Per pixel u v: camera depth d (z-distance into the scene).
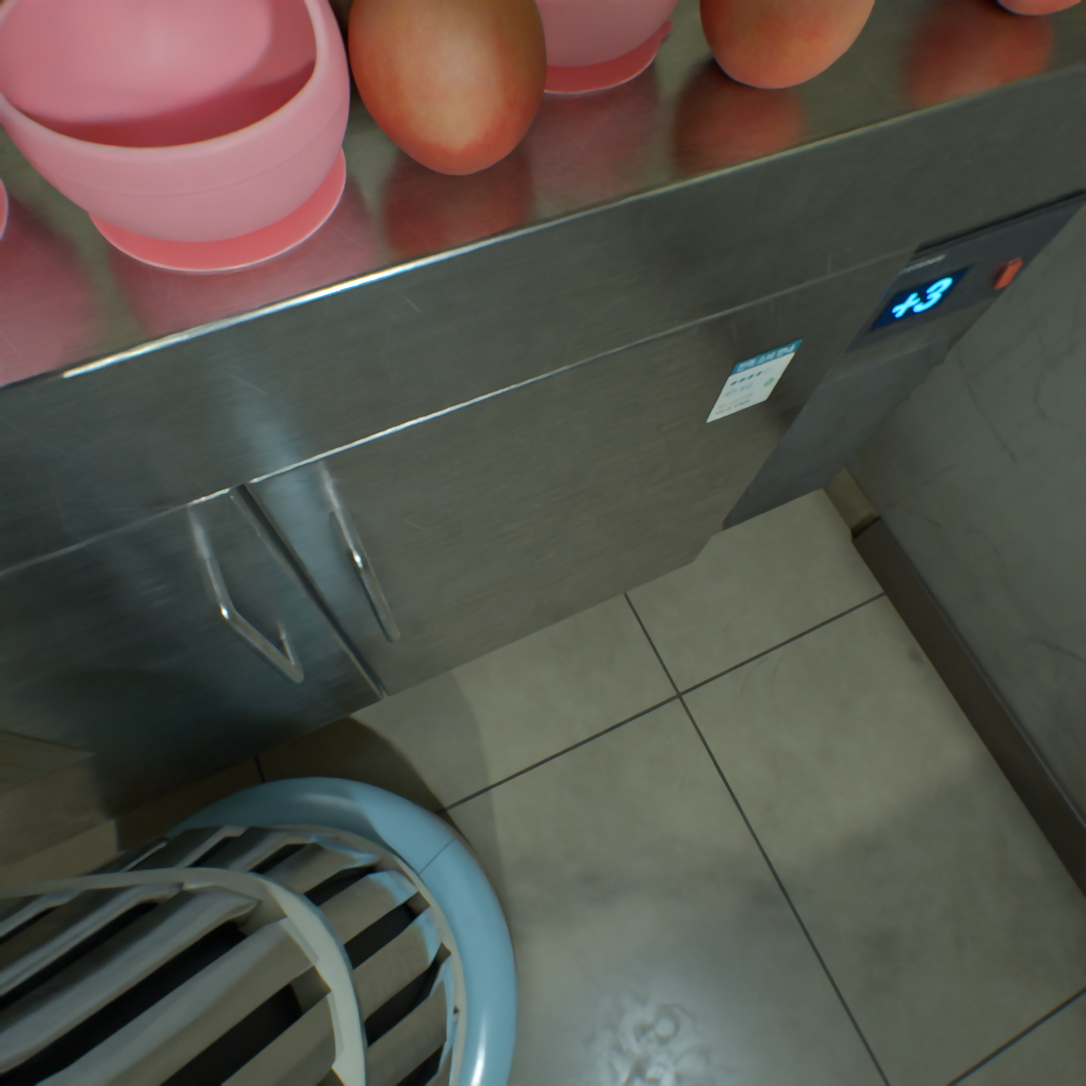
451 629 0.794
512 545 0.649
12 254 0.282
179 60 0.305
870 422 0.869
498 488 0.531
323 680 0.749
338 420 0.365
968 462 0.938
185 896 0.329
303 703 0.789
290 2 0.284
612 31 0.310
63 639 0.439
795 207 0.378
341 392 0.346
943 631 1.092
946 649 1.101
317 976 0.363
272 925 0.342
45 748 0.574
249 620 0.537
